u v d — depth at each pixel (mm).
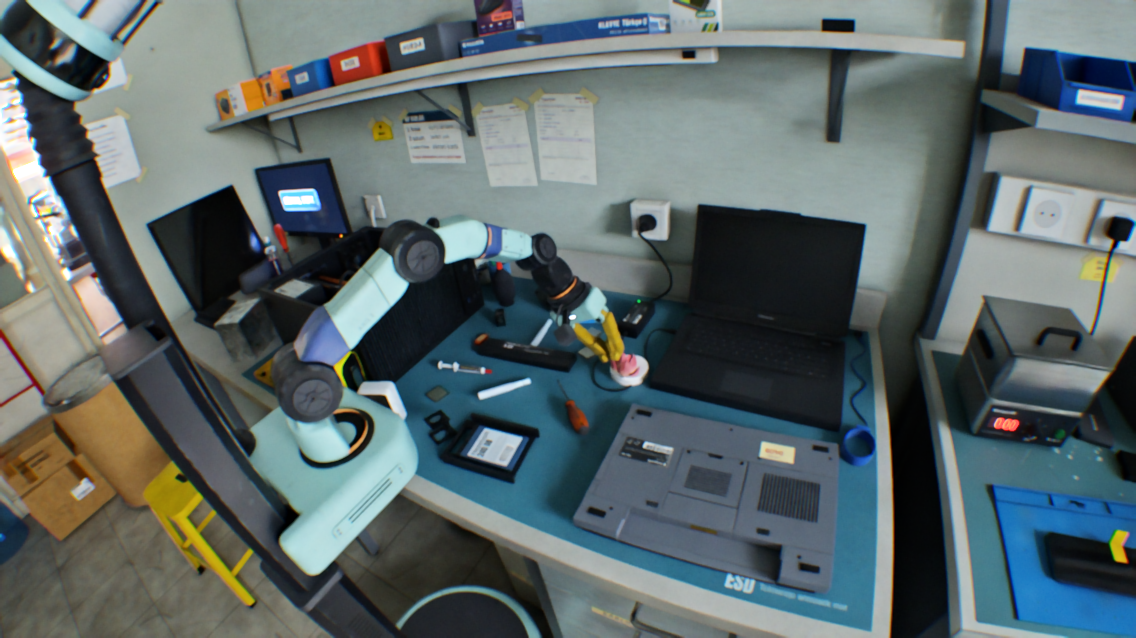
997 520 437
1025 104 406
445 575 1343
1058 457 477
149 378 333
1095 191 481
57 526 1368
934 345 760
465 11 963
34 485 1306
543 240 693
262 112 1099
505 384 852
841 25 475
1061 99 365
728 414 728
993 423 524
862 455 601
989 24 484
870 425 646
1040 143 524
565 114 990
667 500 574
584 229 1126
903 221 748
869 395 701
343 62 905
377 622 616
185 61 1204
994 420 521
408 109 1193
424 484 683
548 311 1081
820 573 441
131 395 324
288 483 523
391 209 1434
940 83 601
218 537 1475
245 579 1319
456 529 1501
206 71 1280
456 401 846
